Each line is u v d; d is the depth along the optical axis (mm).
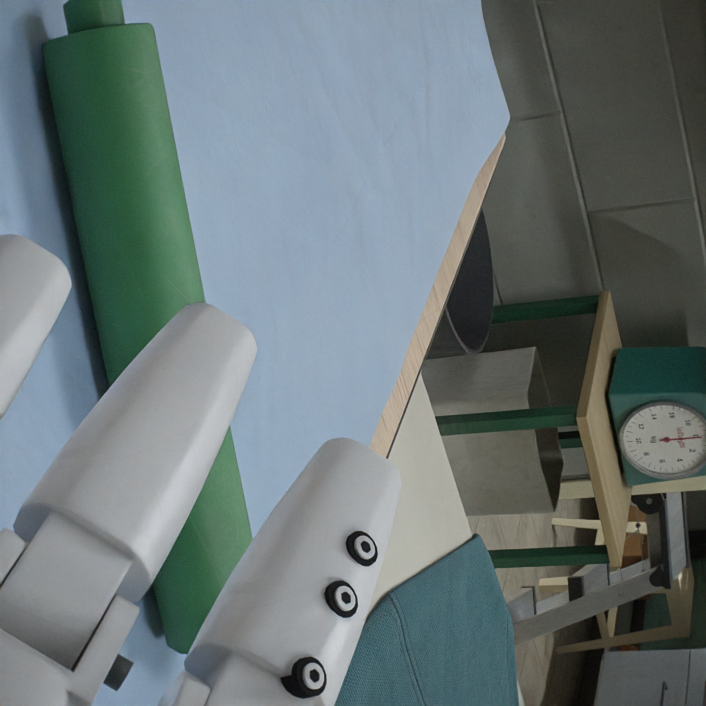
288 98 370
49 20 259
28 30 252
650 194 2192
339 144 404
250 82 348
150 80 250
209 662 113
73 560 110
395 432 433
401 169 459
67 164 253
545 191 2246
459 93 536
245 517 269
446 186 509
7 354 118
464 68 542
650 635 4091
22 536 117
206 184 318
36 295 123
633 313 2339
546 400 2333
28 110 250
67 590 107
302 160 376
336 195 393
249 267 337
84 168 249
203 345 130
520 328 2427
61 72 246
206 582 263
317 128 387
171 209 254
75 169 250
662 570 2759
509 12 2075
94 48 243
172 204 254
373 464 129
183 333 130
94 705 249
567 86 2121
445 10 523
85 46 243
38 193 251
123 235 250
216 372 128
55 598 106
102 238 251
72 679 100
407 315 450
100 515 112
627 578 2809
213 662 113
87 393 261
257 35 355
